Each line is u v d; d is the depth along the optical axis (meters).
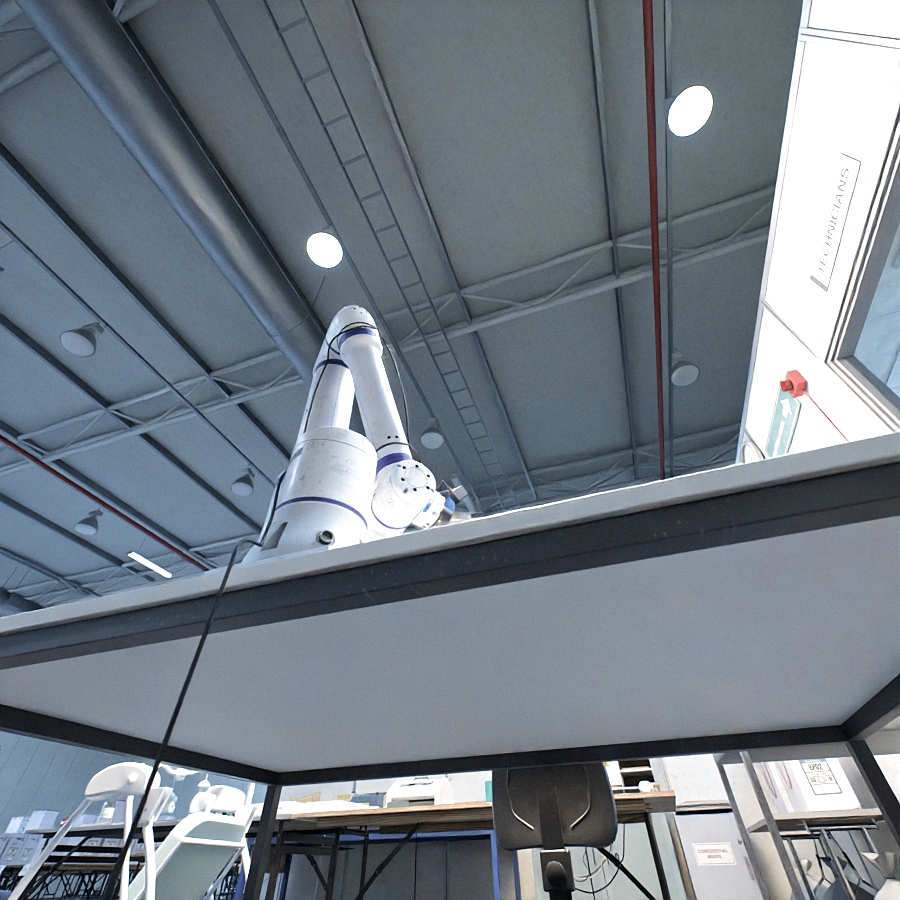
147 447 12.149
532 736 1.263
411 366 10.363
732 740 1.275
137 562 16.183
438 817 2.095
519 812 1.455
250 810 1.924
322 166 7.419
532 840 1.389
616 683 0.919
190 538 15.413
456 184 7.646
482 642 0.745
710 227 8.229
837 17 1.460
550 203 7.888
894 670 0.888
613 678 0.895
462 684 0.907
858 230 1.578
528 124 7.050
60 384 10.568
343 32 6.247
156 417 11.370
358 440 0.829
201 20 6.136
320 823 2.237
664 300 9.268
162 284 8.840
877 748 1.651
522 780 1.501
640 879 3.354
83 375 10.392
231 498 13.835
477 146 7.252
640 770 3.847
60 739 1.035
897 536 0.526
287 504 0.711
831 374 1.935
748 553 0.548
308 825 2.612
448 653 0.779
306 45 6.338
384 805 4.412
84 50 4.967
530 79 6.651
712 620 0.694
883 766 2.378
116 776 1.555
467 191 7.727
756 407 2.784
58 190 7.611
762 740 1.254
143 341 9.765
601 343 9.997
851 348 1.891
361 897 2.276
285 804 2.392
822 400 2.081
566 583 0.597
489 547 0.510
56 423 11.319
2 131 7.002
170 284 8.842
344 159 7.352
